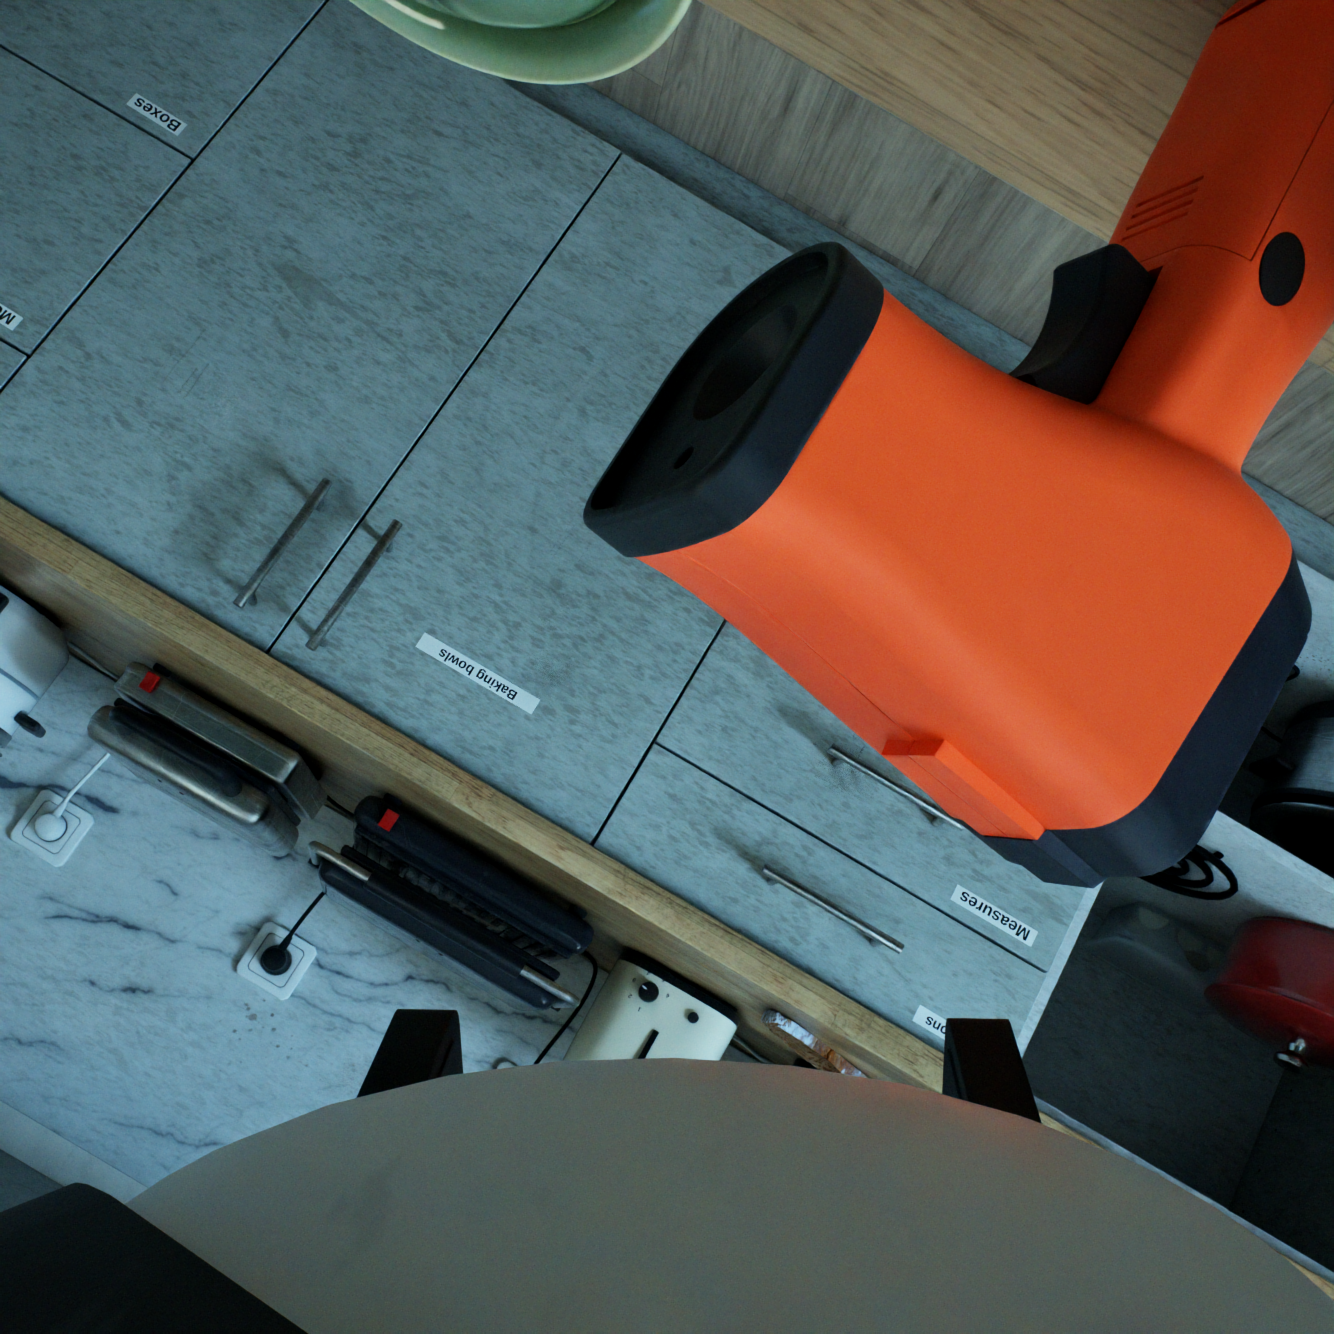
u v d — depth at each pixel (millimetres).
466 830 1591
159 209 1634
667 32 247
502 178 1713
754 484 173
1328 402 1653
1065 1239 57
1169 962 2175
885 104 324
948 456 186
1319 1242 1859
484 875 1627
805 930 1531
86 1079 1909
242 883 2006
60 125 1643
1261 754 2210
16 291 1582
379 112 1711
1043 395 201
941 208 1703
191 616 1497
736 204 1824
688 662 1590
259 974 1969
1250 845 1671
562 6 251
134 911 1974
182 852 2005
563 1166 58
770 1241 53
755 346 204
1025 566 190
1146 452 204
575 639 1576
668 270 1716
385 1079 91
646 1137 60
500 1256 53
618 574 1604
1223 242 221
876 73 317
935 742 202
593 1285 51
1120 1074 2117
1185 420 214
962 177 1641
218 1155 69
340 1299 52
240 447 1575
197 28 1703
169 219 1633
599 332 1680
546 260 1707
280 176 1669
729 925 1520
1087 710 194
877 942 1514
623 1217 54
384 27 1743
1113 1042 2128
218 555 1539
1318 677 1940
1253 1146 2119
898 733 208
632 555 199
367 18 1743
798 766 1578
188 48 1694
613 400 1659
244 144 1672
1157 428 211
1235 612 208
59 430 1548
